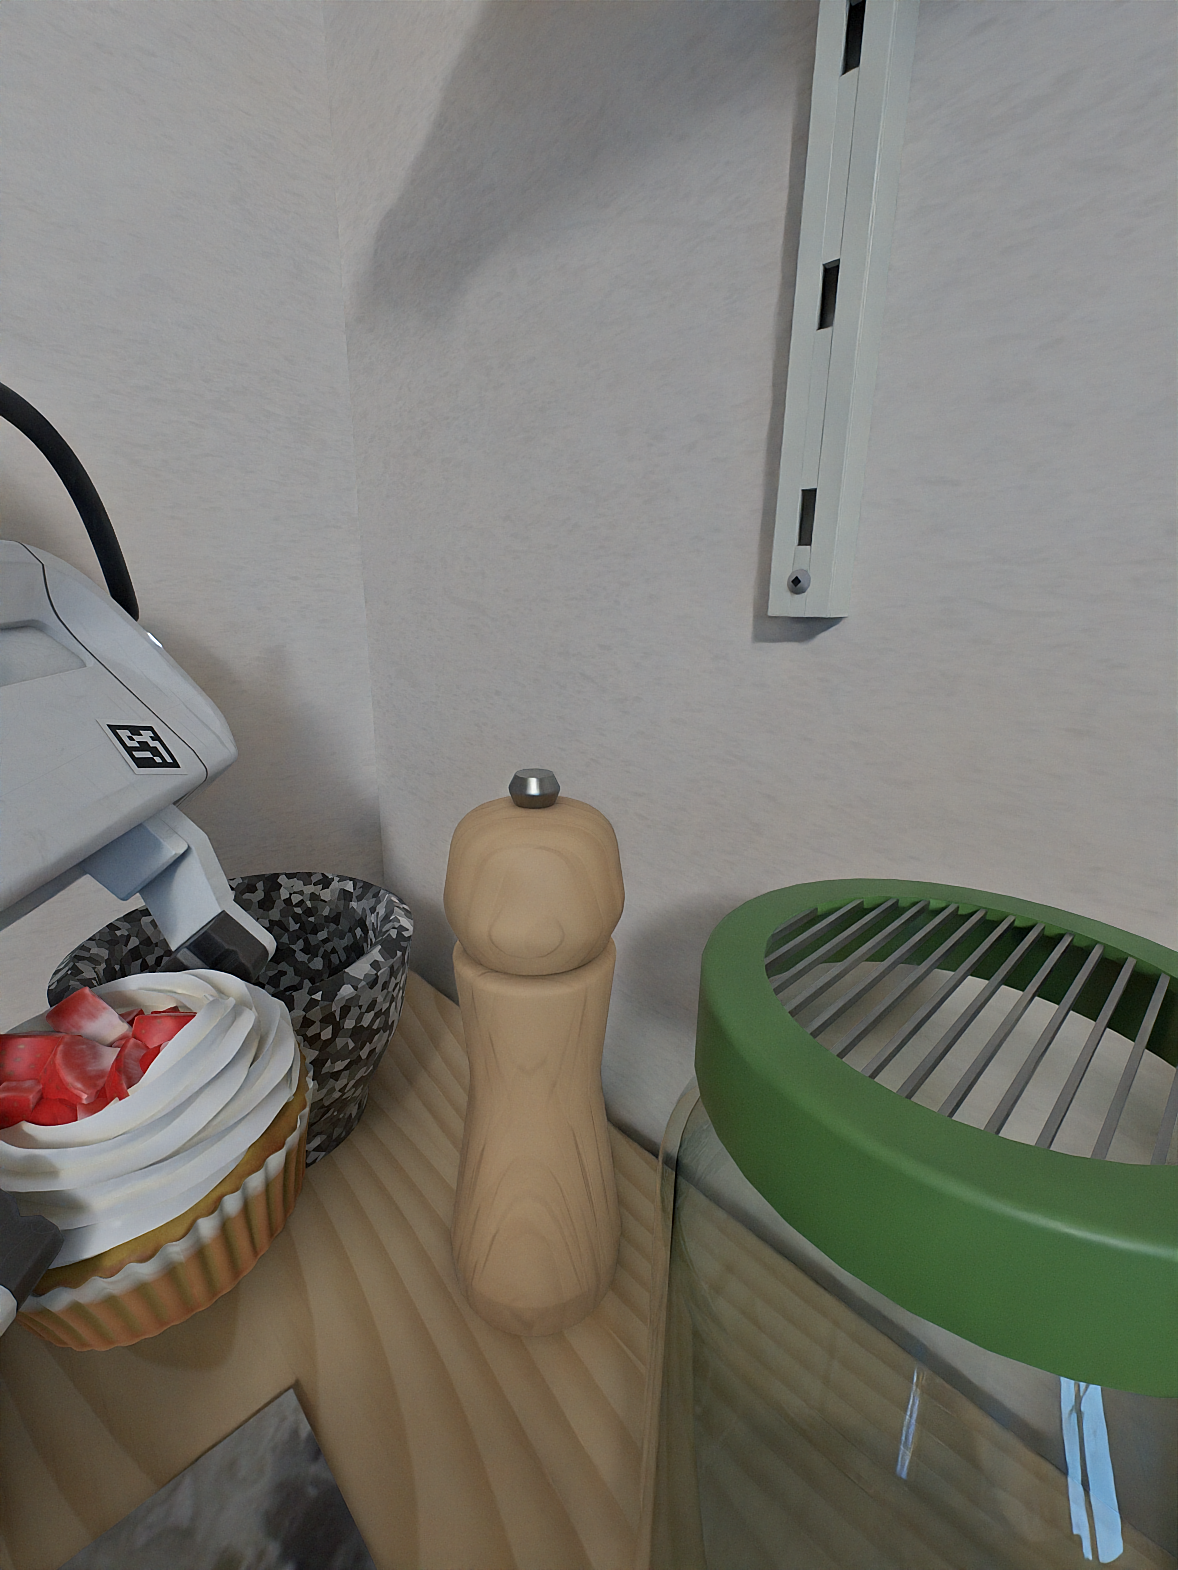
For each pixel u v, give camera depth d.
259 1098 0.127
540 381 0.251
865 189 0.151
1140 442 0.134
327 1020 0.216
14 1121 0.118
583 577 0.252
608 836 0.171
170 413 0.300
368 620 0.380
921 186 0.153
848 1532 0.152
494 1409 0.174
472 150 0.255
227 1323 0.194
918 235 0.156
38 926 0.305
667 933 0.254
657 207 0.203
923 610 0.169
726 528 0.205
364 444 0.349
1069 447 0.143
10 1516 0.153
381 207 0.303
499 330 0.262
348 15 0.295
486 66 0.242
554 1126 0.181
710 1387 0.180
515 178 0.242
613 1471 0.162
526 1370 0.183
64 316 0.269
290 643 0.356
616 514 0.236
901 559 0.171
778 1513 0.155
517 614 0.284
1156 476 0.134
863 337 0.159
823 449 0.168
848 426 0.163
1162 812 0.142
